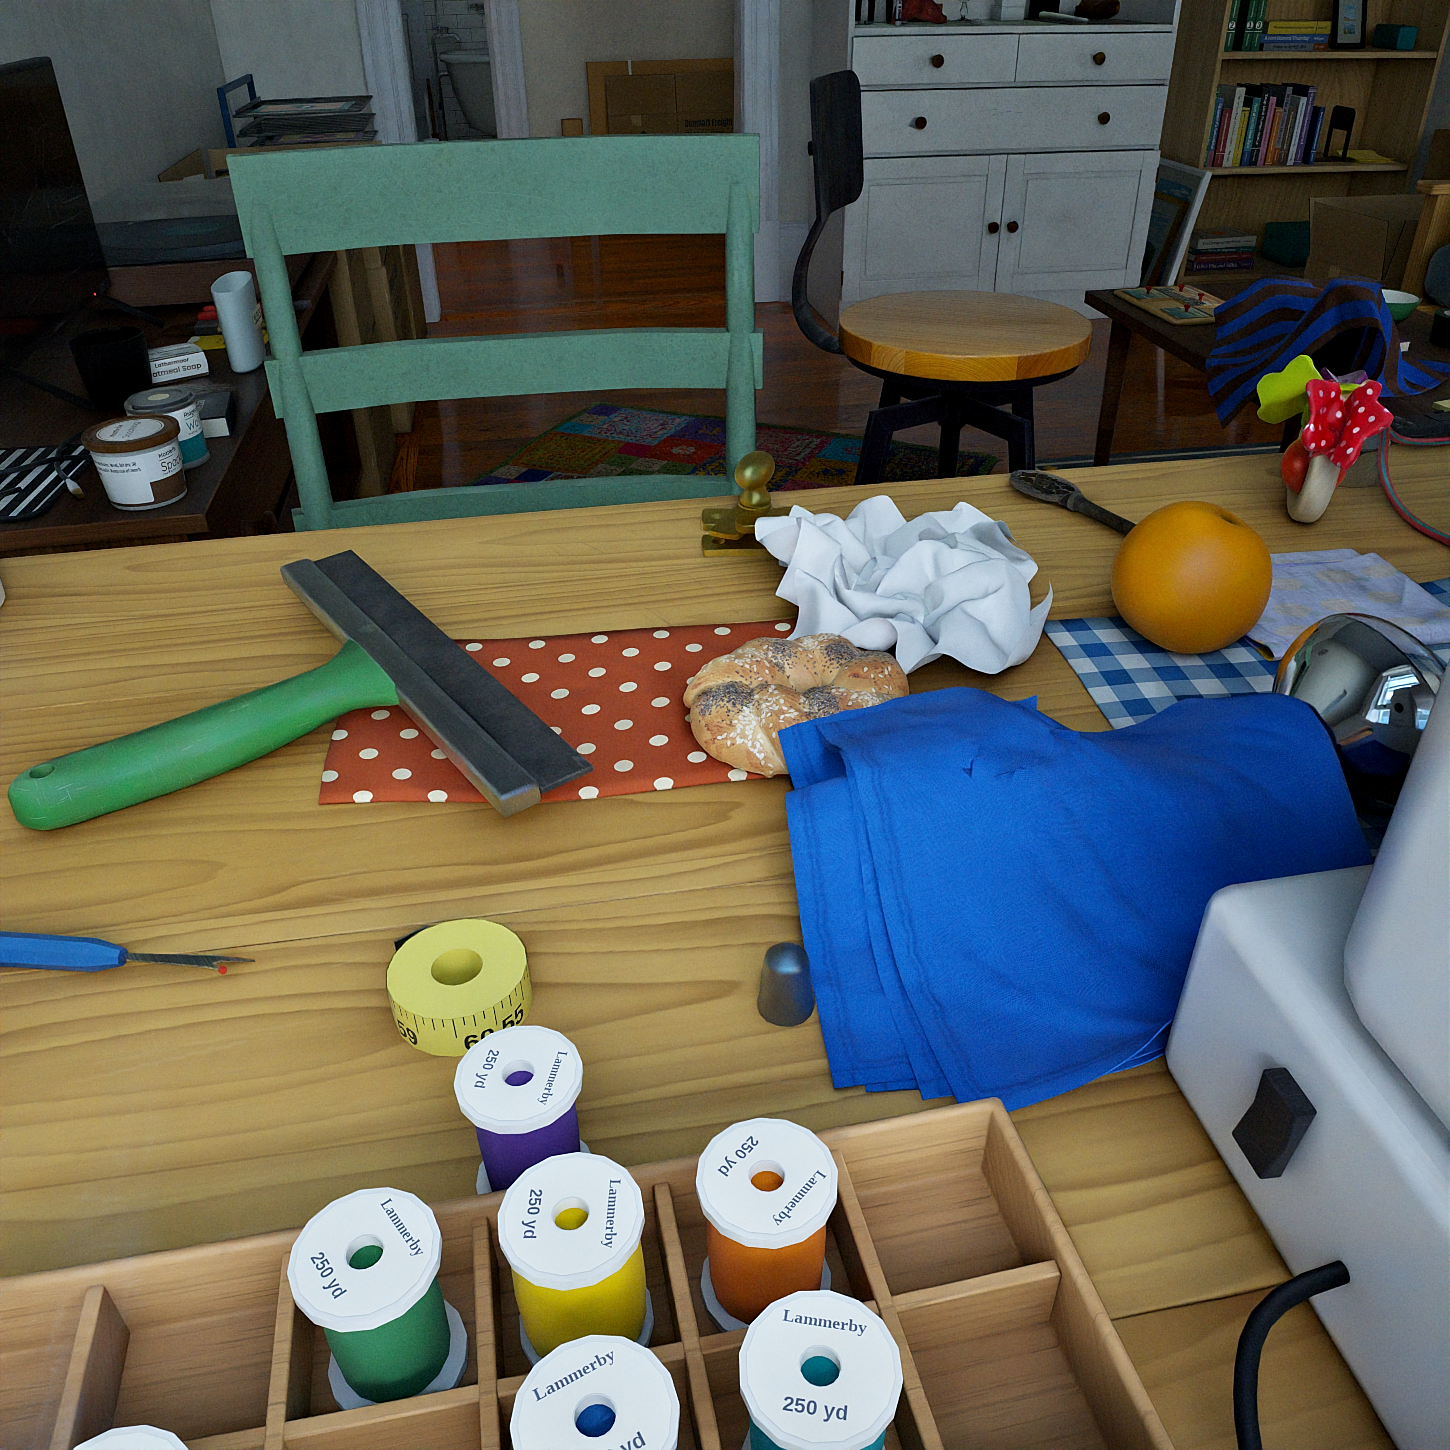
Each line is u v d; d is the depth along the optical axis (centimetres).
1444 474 73.4
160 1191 31.6
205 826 45.0
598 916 40.6
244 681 54.0
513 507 99.0
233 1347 27.4
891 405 170.2
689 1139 32.9
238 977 38.3
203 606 60.3
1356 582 59.7
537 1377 22.5
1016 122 344.1
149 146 262.4
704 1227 30.0
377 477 253.8
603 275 442.6
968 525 65.0
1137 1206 30.9
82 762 44.5
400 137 358.6
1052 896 38.5
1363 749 40.4
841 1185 28.6
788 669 49.5
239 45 339.4
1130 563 52.6
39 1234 30.5
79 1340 25.4
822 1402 22.0
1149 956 37.9
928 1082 34.0
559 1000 37.3
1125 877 39.3
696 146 88.0
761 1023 36.4
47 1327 27.0
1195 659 54.2
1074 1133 32.8
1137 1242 30.0
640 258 466.5
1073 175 356.1
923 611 54.8
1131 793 39.4
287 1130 33.2
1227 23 352.8
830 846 39.5
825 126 145.5
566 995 37.5
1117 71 341.1
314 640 57.2
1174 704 47.9
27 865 43.1
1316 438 61.1
